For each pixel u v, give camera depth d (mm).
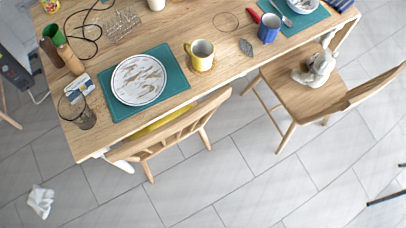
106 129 927
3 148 1634
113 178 1606
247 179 1624
